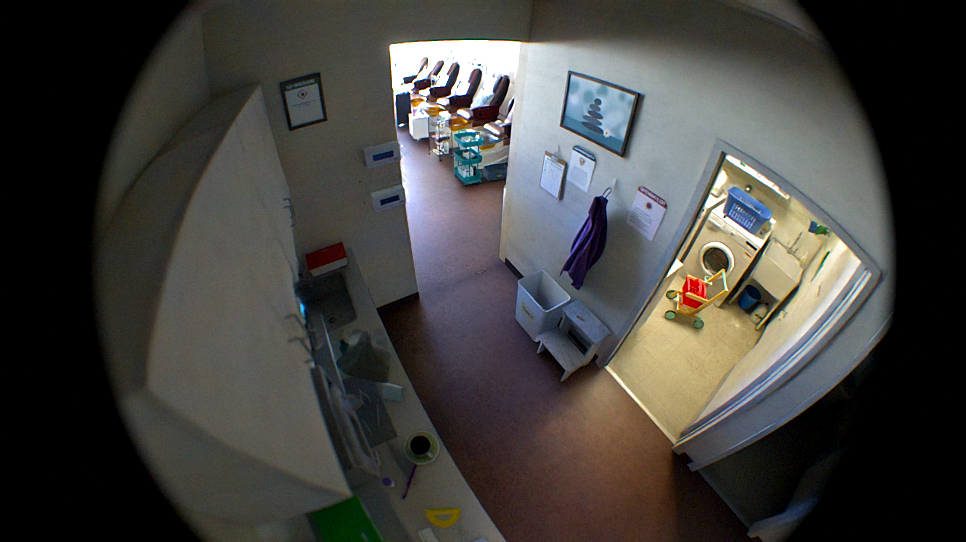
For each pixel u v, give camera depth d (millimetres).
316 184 1771
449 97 6009
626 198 1772
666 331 2867
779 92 782
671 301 3172
